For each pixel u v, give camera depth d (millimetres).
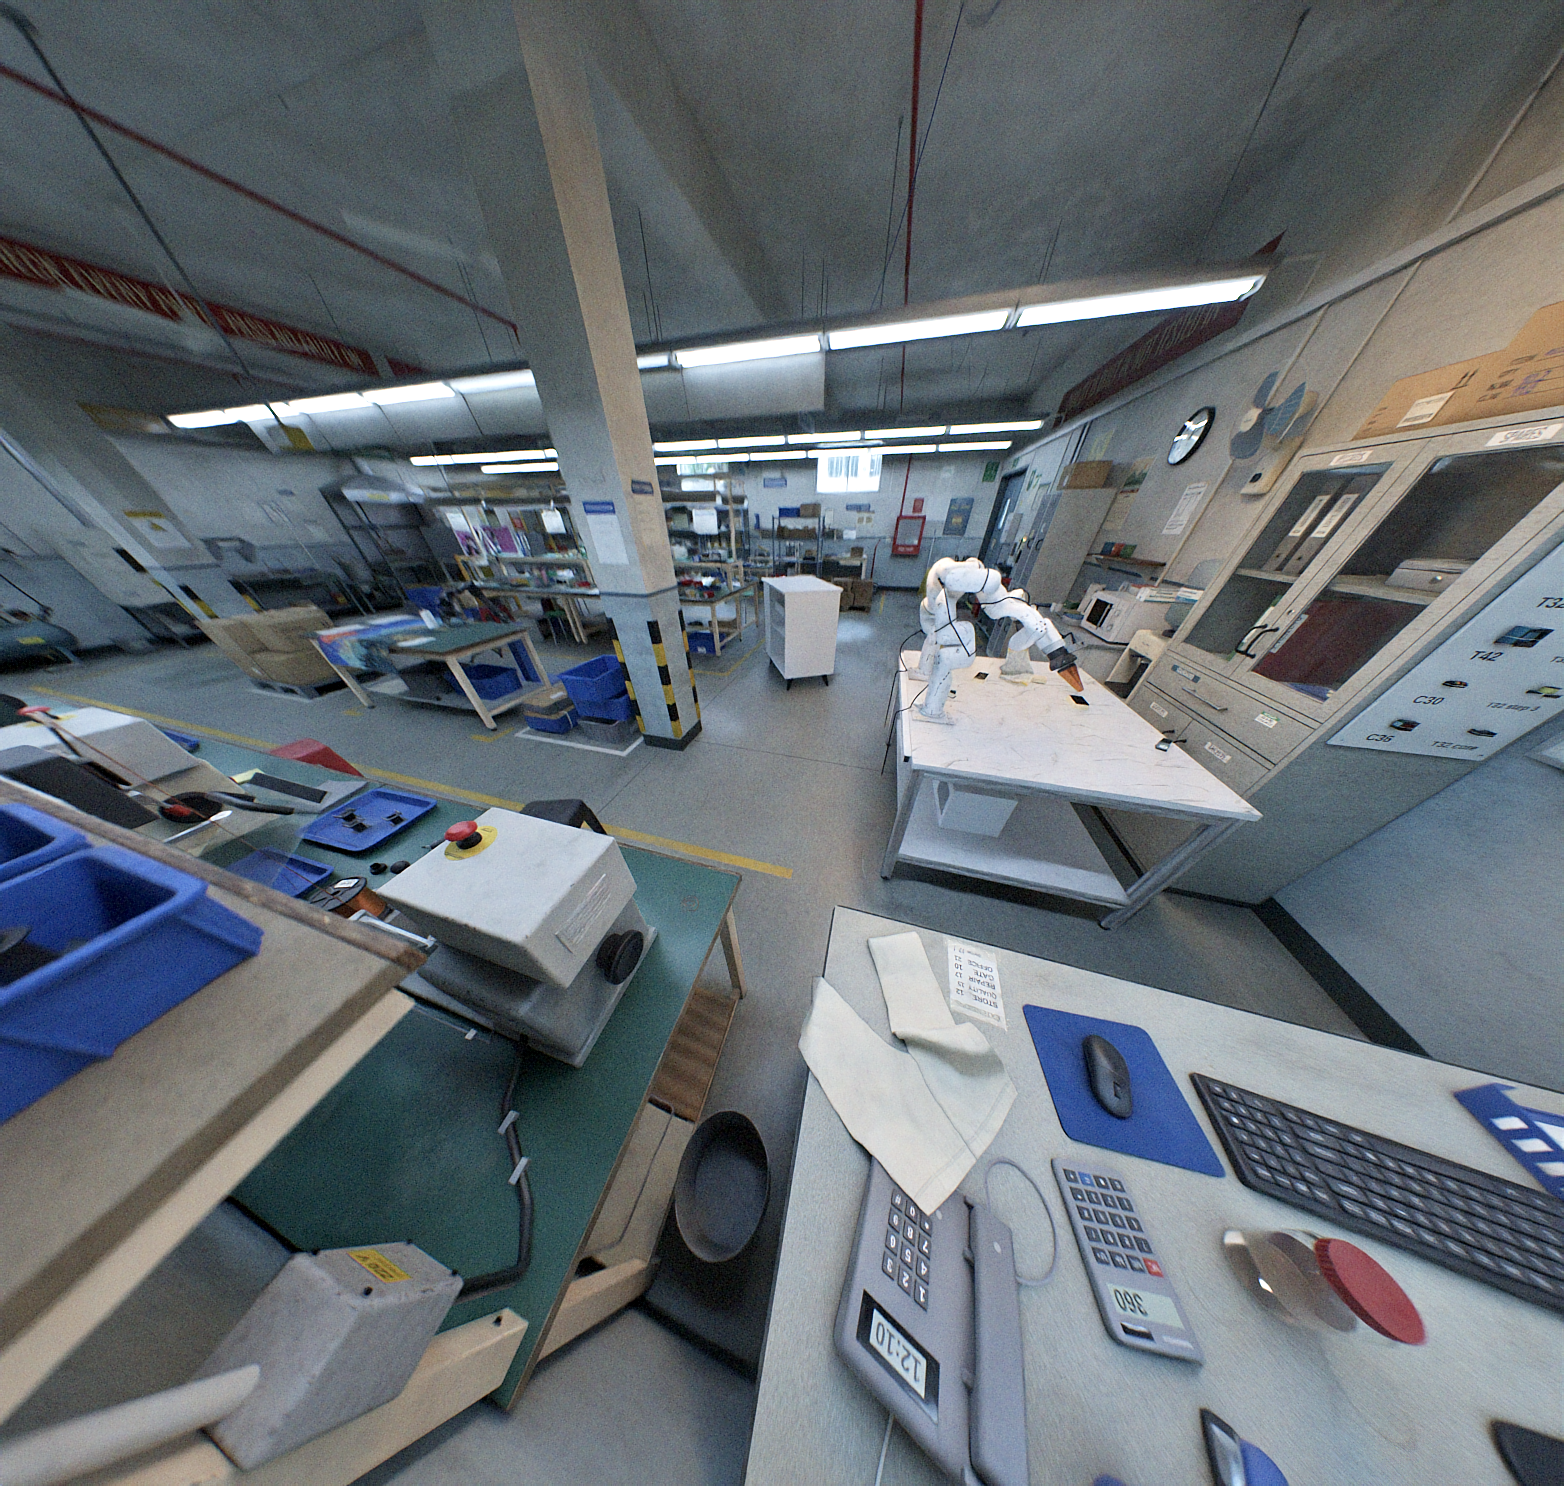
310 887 895
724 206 2212
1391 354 1453
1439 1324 415
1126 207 2387
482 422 3424
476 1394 355
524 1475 341
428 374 3191
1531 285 1140
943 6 1445
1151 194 2291
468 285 3158
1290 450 1748
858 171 2132
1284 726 1255
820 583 3466
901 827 1534
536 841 535
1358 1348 403
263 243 2670
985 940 1512
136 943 190
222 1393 197
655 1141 945
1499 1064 983
